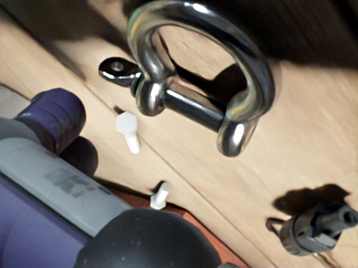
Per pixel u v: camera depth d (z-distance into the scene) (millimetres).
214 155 261
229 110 181
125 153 339
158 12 158
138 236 75
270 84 159
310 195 241
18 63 299
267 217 299
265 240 340
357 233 250
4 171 85
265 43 153
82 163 168
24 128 102
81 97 292
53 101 151
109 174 409
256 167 247
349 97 162
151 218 79
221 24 150
